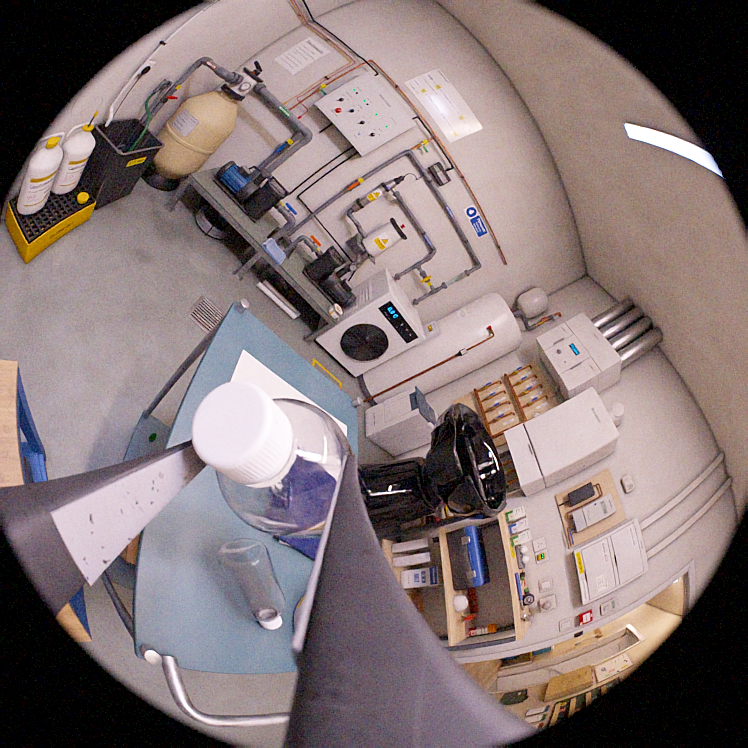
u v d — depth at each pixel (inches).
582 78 19.05
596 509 45.62
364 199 71.98
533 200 72.58
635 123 16.91
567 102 31.57
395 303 79.99
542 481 56.50
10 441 4.31
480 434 57.55
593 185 49.90
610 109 20.47
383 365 99.96
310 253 88.01
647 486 39.90
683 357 40.98
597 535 43.17
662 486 36.19
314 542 15.21
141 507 2.09
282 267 69.14
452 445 47.84
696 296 27.92
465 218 79.72
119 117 21.51
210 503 11.55
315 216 77.77
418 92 51.01
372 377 101.09
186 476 3.12
